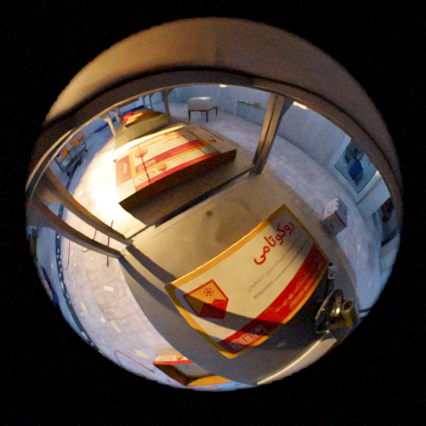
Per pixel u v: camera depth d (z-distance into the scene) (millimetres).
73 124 59
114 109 1599
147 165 691
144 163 705
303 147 1511
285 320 215
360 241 635
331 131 895
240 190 713
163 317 320
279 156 1349
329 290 296
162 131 1229
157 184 635
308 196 995
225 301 283
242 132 1685
